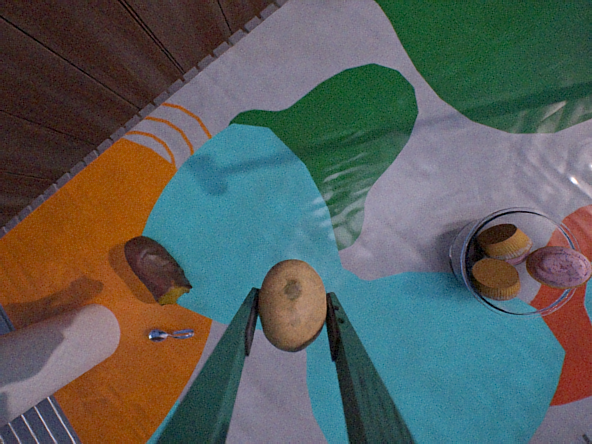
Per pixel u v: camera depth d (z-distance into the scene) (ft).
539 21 1.239
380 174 1.312
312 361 1.333
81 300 1.494
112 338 1.403
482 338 1.240
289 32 1.382
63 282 1.510
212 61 1.434
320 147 1.350
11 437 1.536
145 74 1.869
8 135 1.622
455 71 1.280
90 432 1.471
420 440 1.263
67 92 1.625
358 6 1.342
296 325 0.312
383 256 1.302
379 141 1.316
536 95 1.234
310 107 1.361
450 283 1.263
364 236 1.315
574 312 1.196
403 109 1.305
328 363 1.323
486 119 1.258
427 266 1.277
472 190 1.260
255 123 1.394
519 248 1.036
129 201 1.471
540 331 1.211
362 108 1.329
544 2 1.237
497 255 1.099
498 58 1.257
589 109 1.205
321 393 1.324
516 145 1.240
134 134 1.476
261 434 1.356
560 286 0.967
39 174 2.035
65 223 1.516
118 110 1.988
